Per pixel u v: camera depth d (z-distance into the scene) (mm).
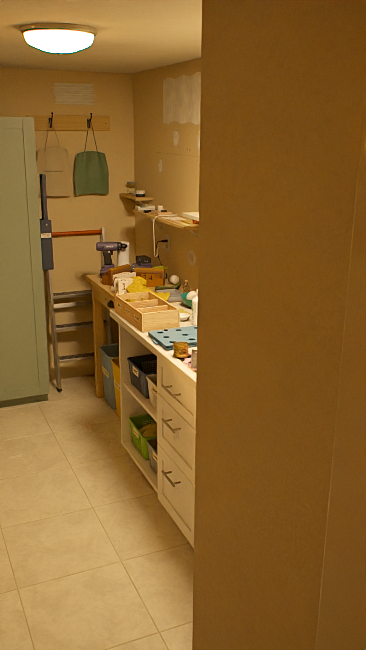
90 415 4244
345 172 308
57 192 4397
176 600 2575
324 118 319
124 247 4155
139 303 3272
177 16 2213
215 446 486
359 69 291
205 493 515
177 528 3044
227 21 396
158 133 4135
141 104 4355
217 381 470
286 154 353
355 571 316
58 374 4575
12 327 4161
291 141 347
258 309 402
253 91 378
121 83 4427
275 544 416
